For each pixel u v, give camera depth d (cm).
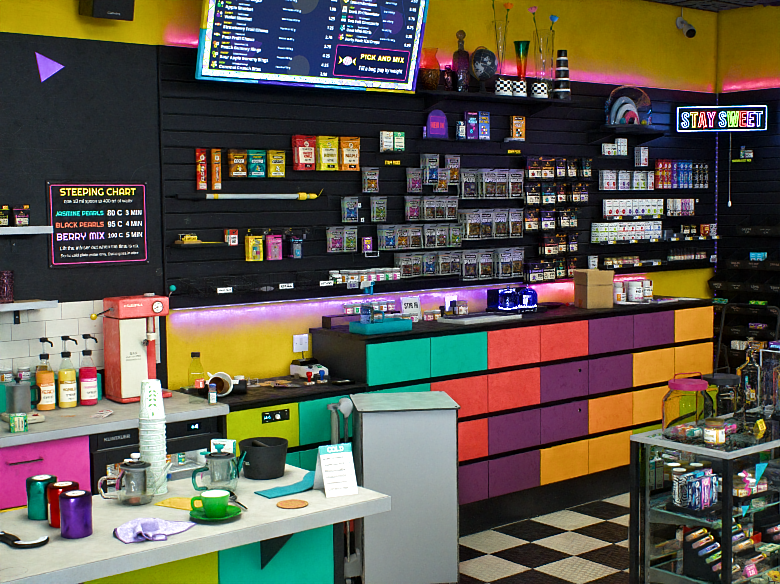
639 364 668.9
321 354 568.4
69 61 487.7
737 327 760.6
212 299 536.5
